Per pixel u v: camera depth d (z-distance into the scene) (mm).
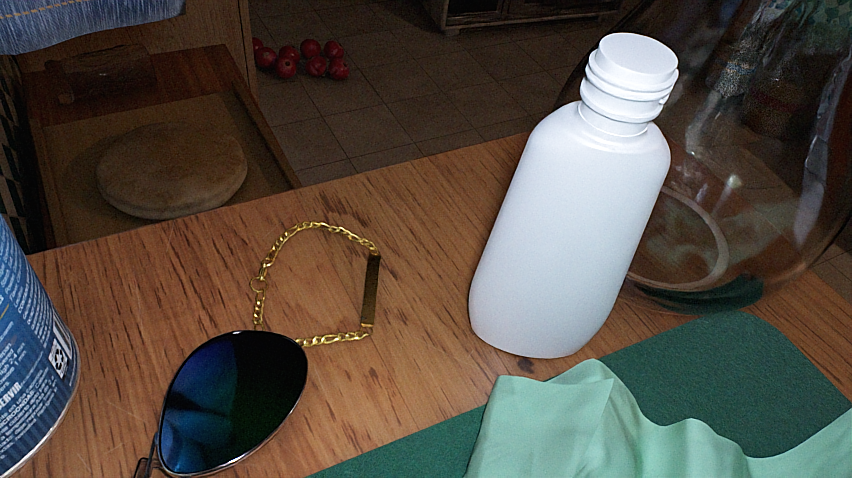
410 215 305
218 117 954
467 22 2099
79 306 249
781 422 244
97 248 270
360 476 212
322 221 296
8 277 179
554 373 251
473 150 346
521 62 2072
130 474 206
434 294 273
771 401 251
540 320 234
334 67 1836
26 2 242
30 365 193
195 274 266
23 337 188
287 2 2181
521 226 205
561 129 179
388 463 216
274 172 882
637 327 272
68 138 884
